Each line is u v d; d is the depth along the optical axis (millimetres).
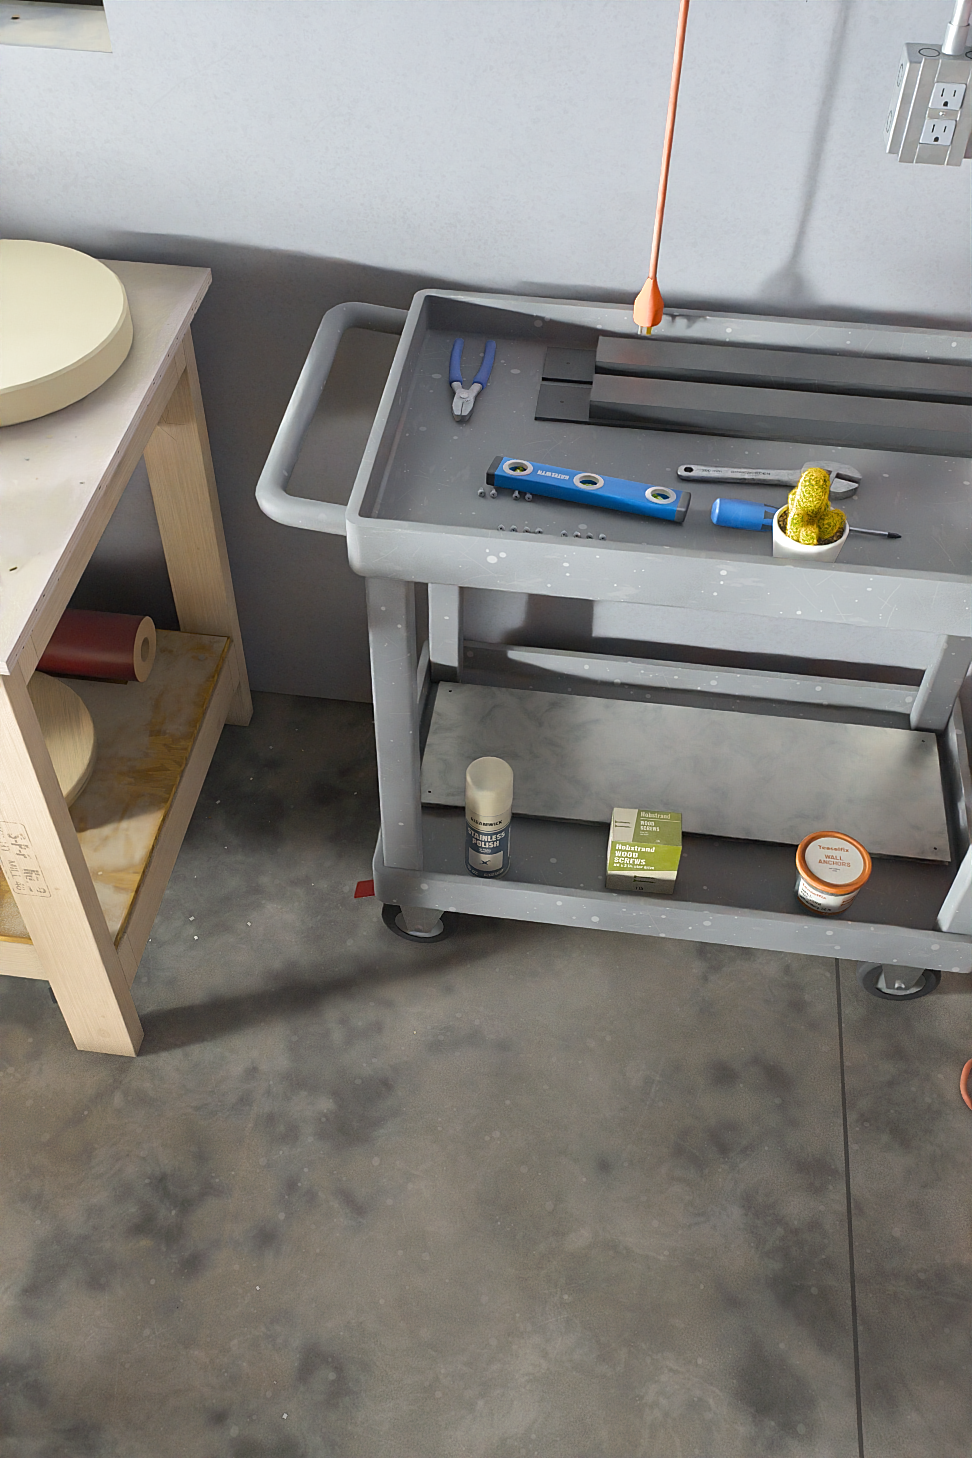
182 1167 1851
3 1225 1795
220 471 2090
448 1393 1662
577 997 2035
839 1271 1767
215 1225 1798
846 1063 1967
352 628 2303
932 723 2121
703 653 2235
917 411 1614
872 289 1729
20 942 1841
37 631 1453
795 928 1850
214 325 1900
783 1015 2018
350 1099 1920
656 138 1625
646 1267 1767
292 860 2199
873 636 2158
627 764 2065
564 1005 2025
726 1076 1951
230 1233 1791
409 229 1754
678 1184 1842
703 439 1623
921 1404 1660
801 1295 1746
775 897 1933
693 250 1723
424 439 1617
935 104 1497
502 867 1938
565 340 1757
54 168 1759
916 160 1546
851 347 1711
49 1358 1685
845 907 1893
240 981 2047
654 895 1933
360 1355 1691
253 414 2003
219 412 2008
